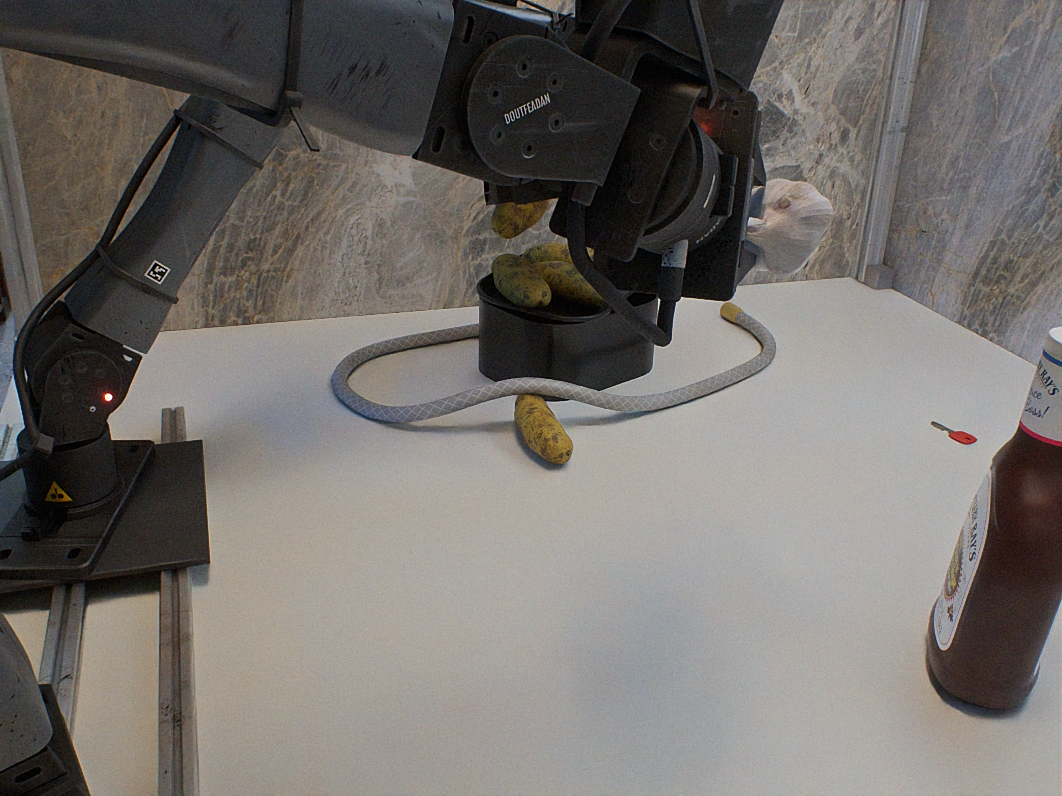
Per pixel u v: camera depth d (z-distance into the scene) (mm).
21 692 341
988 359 1186
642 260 517
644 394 1068
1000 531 599
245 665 666
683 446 965
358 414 1005
